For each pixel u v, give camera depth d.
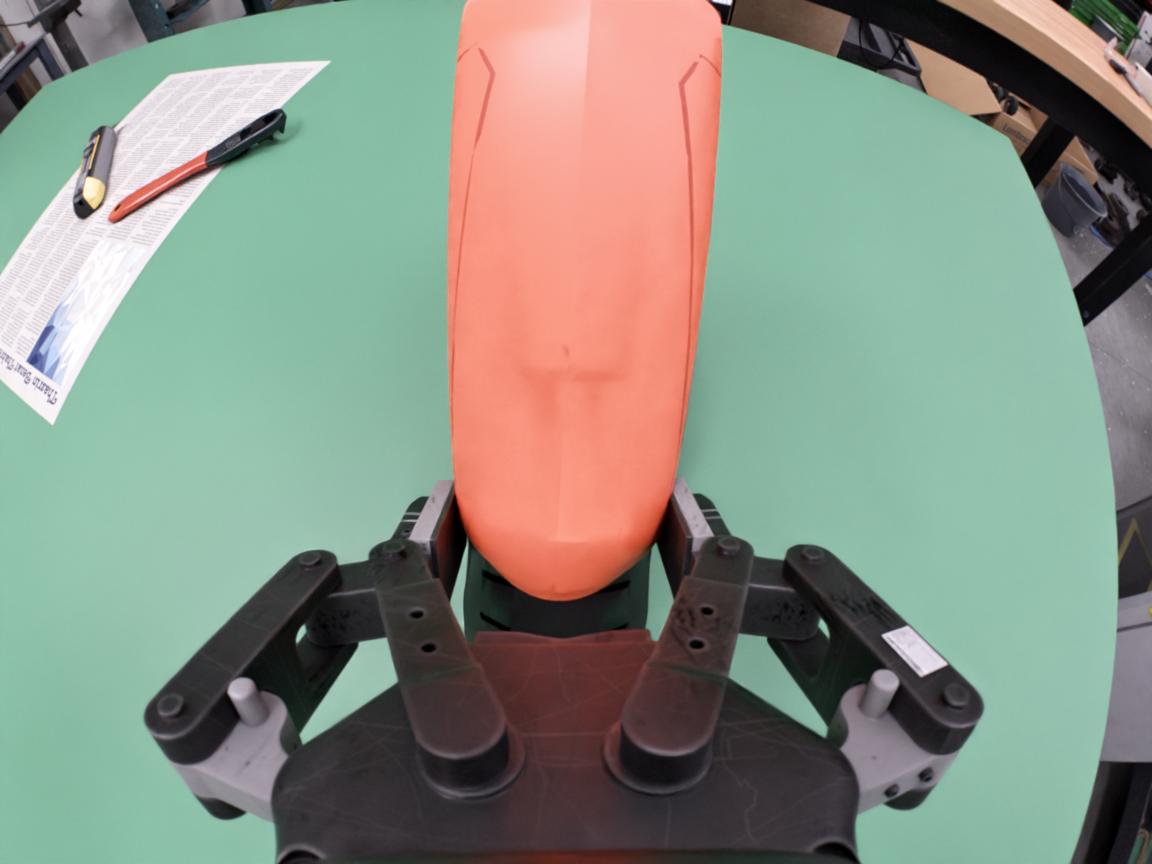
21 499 0.237
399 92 0.376
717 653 0.074
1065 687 0.201
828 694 0.088
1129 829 0.504
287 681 0.084
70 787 0.168
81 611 0.214
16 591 0.212
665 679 0.066
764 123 0.364
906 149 0.367
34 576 0.218
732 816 0.052
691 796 0.055
